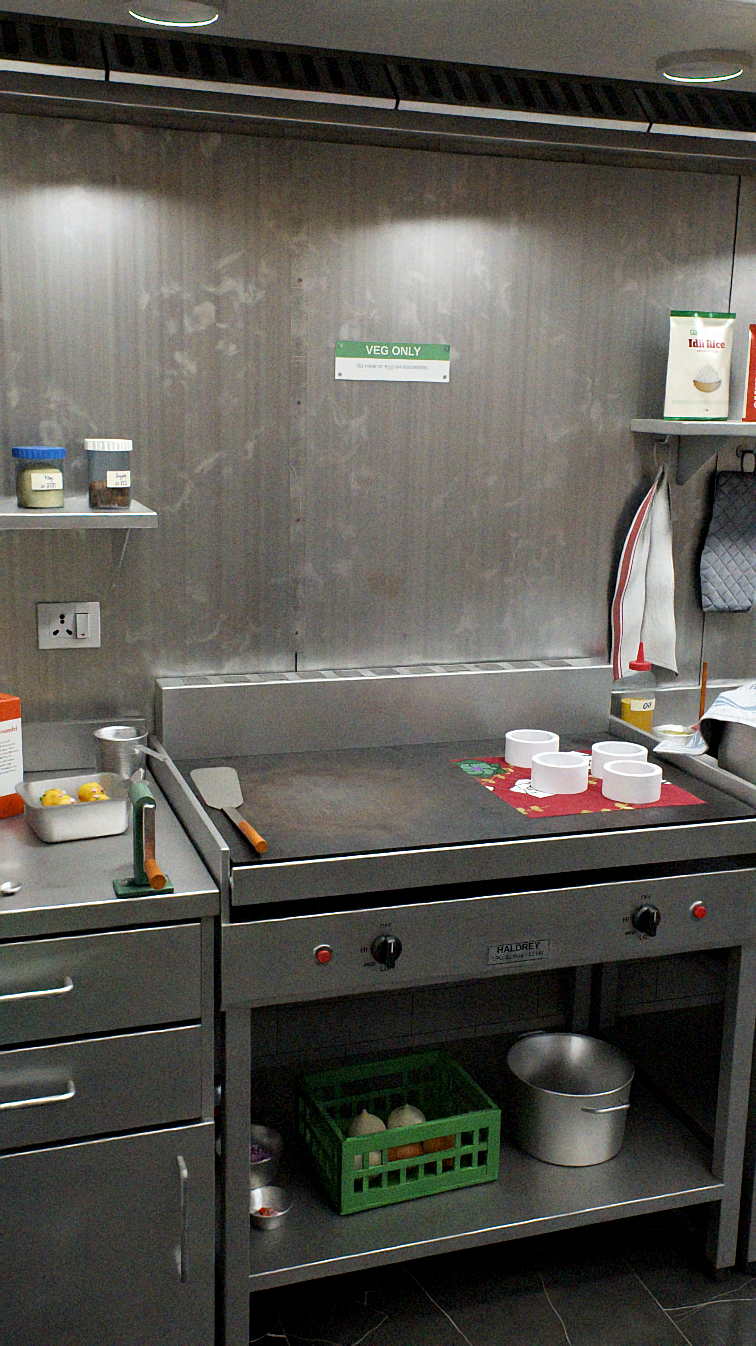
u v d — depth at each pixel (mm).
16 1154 1926
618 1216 2341
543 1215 2298
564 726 2752
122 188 2344
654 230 2683
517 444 2686
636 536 2767
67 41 2250
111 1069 1945
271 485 2542
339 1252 2188
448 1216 2288
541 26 1860
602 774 2435
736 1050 2347
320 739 2584
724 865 2365
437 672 2647
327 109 2368
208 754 2517
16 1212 1945
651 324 2725
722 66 2069
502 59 2050
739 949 2313
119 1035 1940
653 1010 3109
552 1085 2634
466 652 2748
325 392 2537
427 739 2658
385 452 2601
